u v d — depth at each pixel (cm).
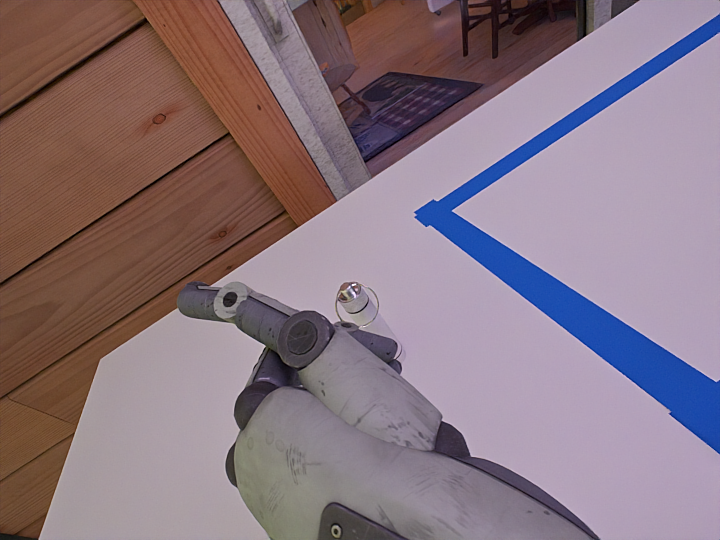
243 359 38.5
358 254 42.1
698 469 17.2
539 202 34.4
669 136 32.7
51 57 47.7
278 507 9.0
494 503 7.4
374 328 25.5
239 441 10.5
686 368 20.2
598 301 25.1
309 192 68.8
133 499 32.1
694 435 18.1
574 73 48.0
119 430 39.9
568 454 20.0
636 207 29.0
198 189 63.4
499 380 24.5
